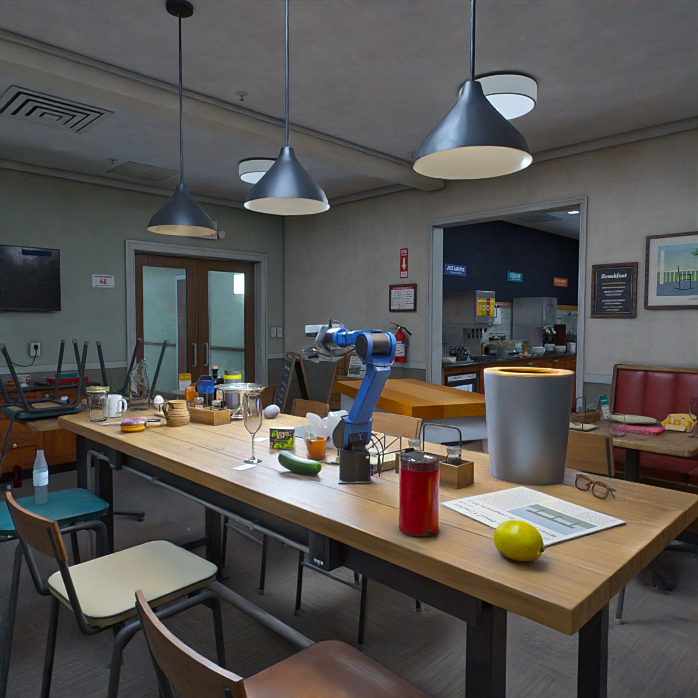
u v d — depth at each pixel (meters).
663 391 3.816
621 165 4.105
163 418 2.514
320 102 3.501
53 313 5.113
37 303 4.938
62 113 3.626
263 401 4.312
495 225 7.499
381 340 1.415
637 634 2.411
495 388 1.537
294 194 1.807
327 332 1.599
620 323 4.147
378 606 2.642
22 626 2.462
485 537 1.142
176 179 5.427
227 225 6.386
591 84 3.224
